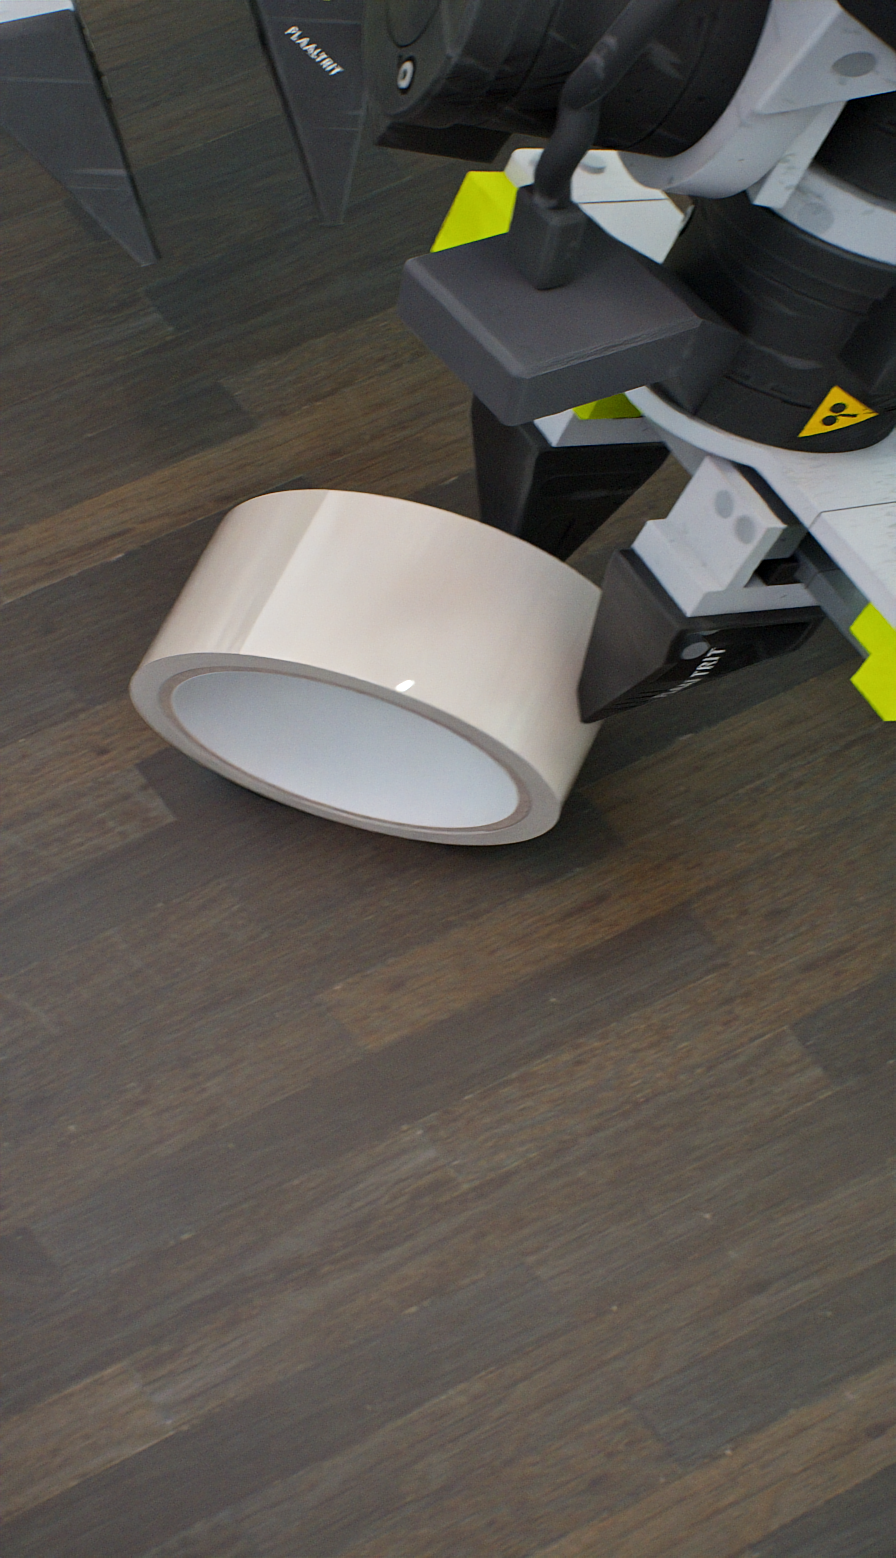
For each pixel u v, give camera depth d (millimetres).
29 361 643
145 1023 554
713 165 394
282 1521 502
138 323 648
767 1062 548
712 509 463
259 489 623
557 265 411
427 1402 513
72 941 564
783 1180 535
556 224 402
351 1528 501
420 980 558
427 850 574
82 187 523
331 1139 541
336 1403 513
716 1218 531
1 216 666
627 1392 514
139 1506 504
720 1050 549
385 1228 531
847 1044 550
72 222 664
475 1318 521
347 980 559
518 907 567
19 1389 516
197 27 697
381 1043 551
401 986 558
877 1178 535
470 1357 518
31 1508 504
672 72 381
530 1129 541
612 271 421
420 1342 519
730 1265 526
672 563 469
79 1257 529
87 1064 550
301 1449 509
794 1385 514
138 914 567
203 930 565
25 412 635
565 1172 536
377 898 568
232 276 655
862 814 577
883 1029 551
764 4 378
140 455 628
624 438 503
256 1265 528
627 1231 530
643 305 416
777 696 592
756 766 583
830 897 567
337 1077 548
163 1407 514
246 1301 524
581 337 409
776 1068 547
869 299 428
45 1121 544
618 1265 526
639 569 474
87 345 645
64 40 509
